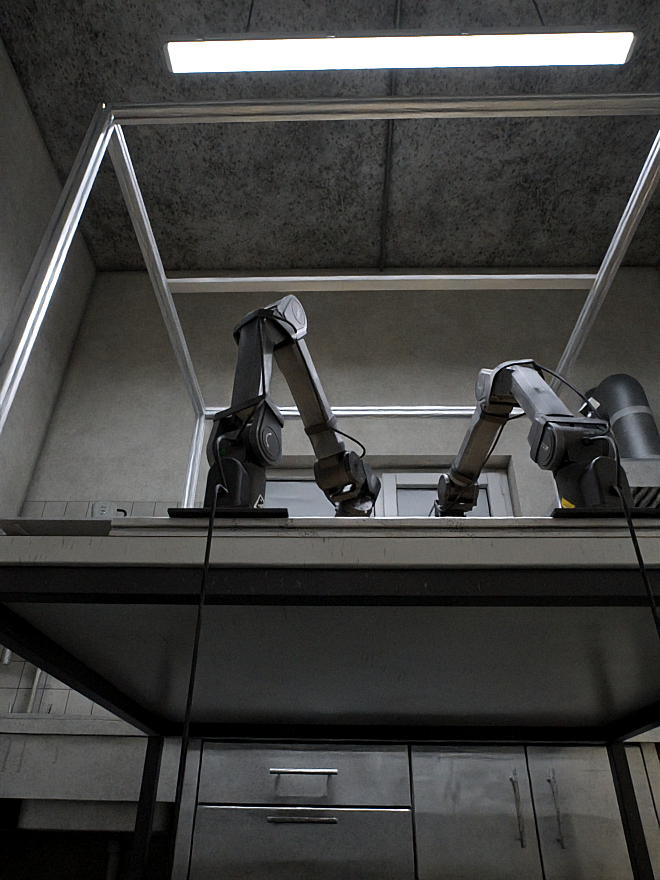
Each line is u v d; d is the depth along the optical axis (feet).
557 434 2.585
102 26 8.257
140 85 8.894
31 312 2.920
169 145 9.655
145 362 10.495
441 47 6.331
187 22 8.204
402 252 11.319
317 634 2.874
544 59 6.409
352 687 3.771
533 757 5.169
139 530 2.336
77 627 2.858
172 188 10.287
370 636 2.887
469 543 2.208
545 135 9.423
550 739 4.754
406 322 10.841
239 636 2.923
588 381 10.022
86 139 3.724
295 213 10.663
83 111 9.219
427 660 3.227
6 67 8.527
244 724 4.879
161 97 9.034
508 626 2.737
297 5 8.021
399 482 9.437
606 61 6.417
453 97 3.867
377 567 2.198
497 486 9.354
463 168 9.907
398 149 9.658
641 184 4.298
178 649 3.132
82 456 9.481
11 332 2.853
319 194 10.347
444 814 4.960
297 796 5.058
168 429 9.716
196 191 10.329
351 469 3.439
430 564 2.172
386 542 2.219
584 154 9.667
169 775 5.148
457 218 10.692
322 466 3.496
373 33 6.364
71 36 8.364
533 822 4.912
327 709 4.357
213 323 10.953
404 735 4.802
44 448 9.581
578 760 5.147
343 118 3.927
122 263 11.620
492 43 6.292
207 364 10.432
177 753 5.240
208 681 3.707
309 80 8.807
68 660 3.210
